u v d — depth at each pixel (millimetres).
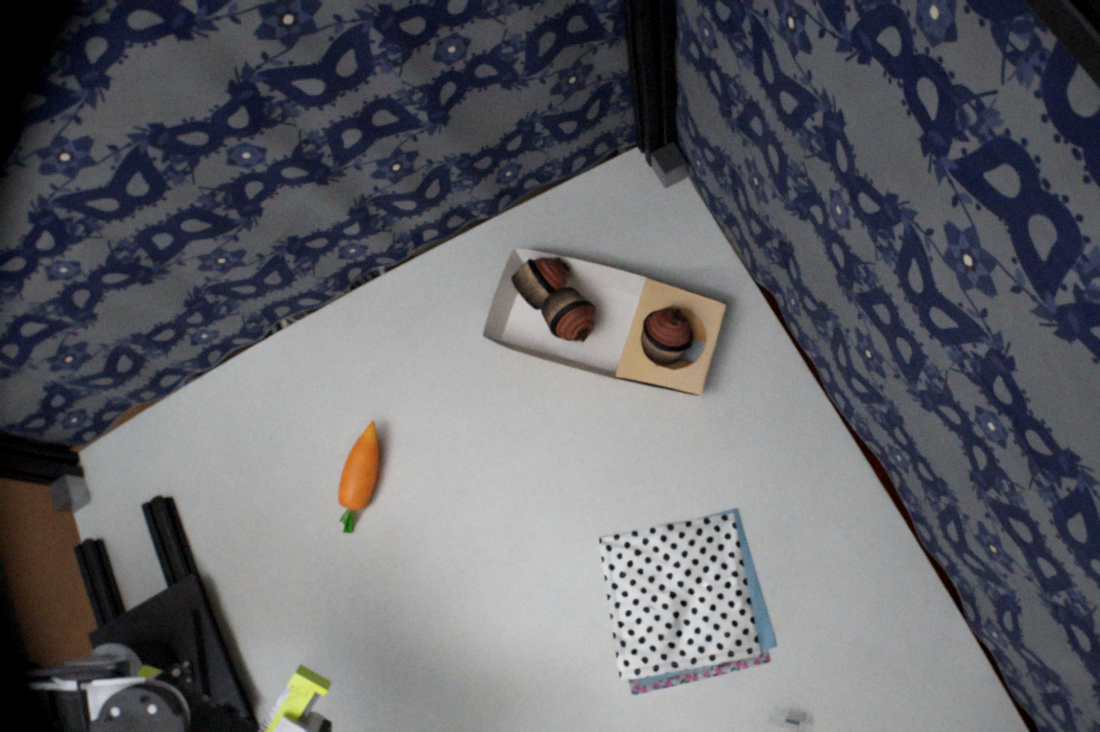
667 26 635
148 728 394
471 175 752
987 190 360
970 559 647
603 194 860
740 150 673
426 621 730
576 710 708
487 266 835
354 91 559
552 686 714
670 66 697
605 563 743
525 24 593
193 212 569
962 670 716
